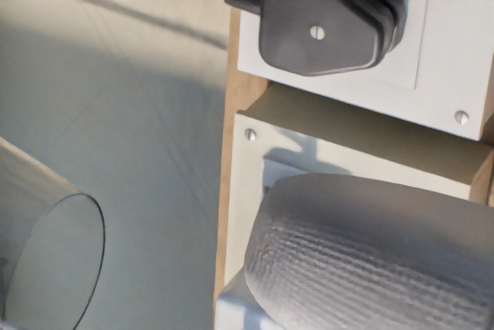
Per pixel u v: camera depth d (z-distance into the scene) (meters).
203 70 0.714
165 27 0.712
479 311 0.153
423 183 0.497
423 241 0.156
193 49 0.710
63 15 0.741
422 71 0.475
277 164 0.521
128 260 0.803
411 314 0.156
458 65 0.468
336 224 0.160
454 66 0.469
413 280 0.156
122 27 0.726
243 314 0.505
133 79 0.738
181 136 0.741
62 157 0.790
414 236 0.157
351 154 0.506
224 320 0.510
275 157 0.523
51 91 0.770
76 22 0.739
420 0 0.462
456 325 0.154
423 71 0.475
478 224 0.160
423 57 0.473
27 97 0.781
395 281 0.157
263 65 0.506
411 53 0.473
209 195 0.751
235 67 0.553
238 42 0.547
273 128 0.517
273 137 0.519
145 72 0.732
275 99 0.535
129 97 0.746
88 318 0.843
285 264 0.164
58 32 0.748
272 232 0.165
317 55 0.464
